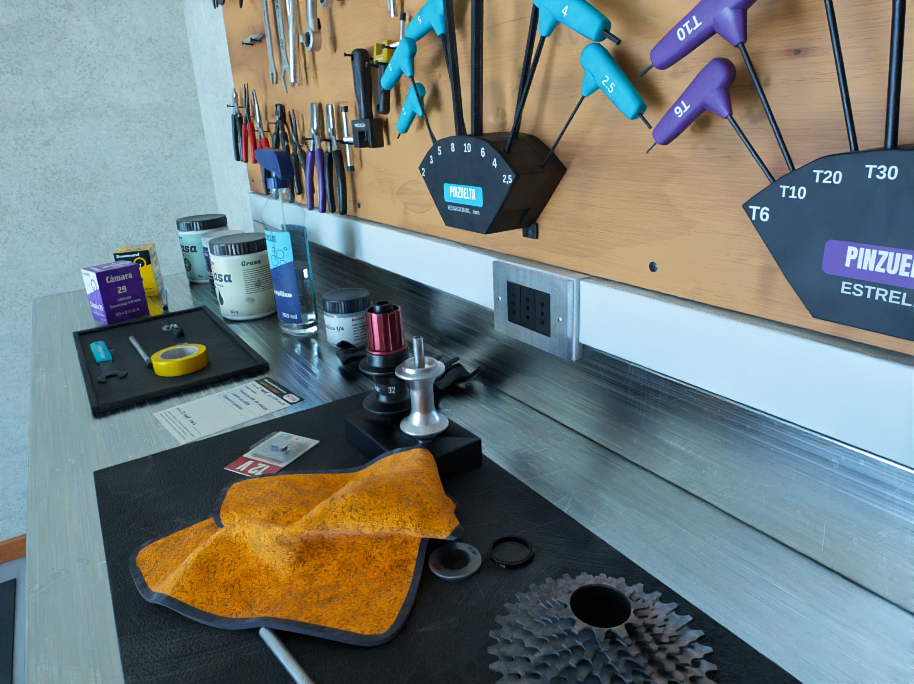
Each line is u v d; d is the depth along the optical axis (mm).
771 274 429
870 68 349
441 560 459
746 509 484
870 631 383
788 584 425
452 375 785
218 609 422
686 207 474
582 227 574
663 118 431
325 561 450
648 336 521
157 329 1043
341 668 377
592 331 577
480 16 550
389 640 393
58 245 1713
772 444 451
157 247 1851
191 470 607
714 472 502
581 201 568
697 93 403
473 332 767
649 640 350
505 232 675
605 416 598
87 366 880
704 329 472
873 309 319
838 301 333
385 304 583
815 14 367
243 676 375
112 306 1091
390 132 841
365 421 619
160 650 397
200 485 580
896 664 359
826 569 436
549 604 392
